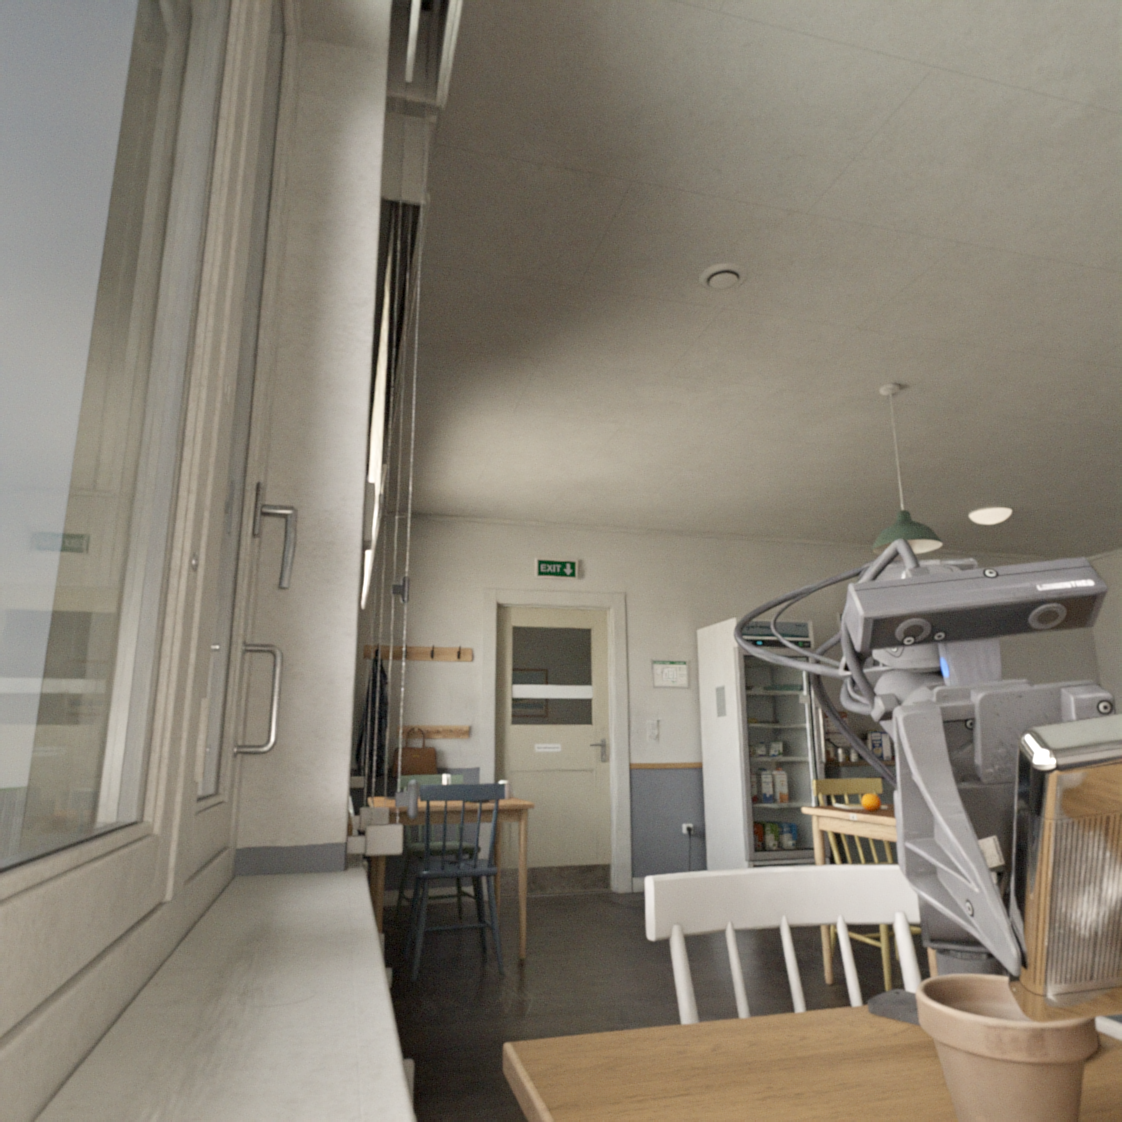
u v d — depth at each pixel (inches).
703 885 42.28
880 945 136.72
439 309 124.66
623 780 232.11
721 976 142.92
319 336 53.18
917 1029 31.37
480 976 143.93
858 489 213.87
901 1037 30.52
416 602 228.11
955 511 234.68
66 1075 17.52
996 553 285.33
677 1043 30.07
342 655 49.09
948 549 280.21
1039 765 12.04
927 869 16.85
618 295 121.13
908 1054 28.85
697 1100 25.22
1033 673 279.78
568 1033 115.01
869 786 160.52
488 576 235.40
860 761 228.99
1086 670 286.22
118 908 21.57
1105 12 74.78
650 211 102.16
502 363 142.34
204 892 34.95
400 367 109.54
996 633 16.85
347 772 47.71
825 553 267.98
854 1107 24.66
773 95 84.06
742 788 213.98
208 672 33.68
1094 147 91.71
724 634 229.00
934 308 125.34
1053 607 16.30
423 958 156.50
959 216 103.53
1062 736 12.19
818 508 230.78
